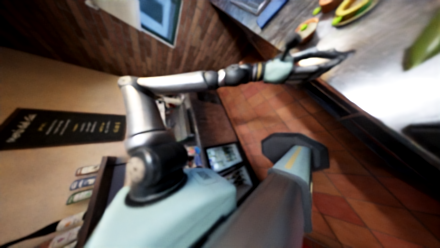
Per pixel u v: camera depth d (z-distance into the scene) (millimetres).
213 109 1510
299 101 916
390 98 181
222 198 196
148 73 1428
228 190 216
